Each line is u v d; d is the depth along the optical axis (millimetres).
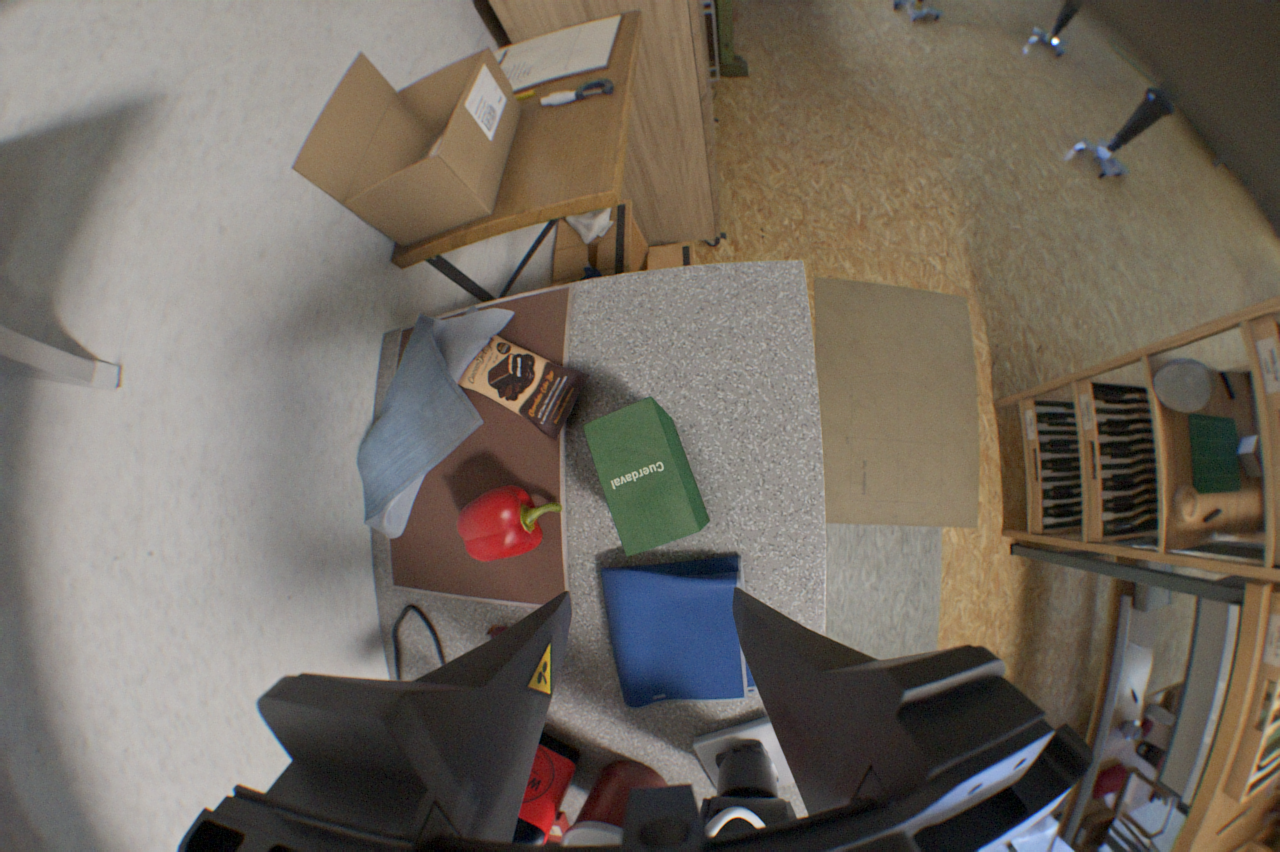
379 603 370
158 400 128
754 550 329
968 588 1135
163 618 123
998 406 1125
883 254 1214
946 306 1181
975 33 1203
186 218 117
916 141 1217
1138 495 699
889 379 1194
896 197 1217
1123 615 814
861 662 70
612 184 340
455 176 281
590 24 366
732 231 1274
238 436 206
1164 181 1047
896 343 1196
